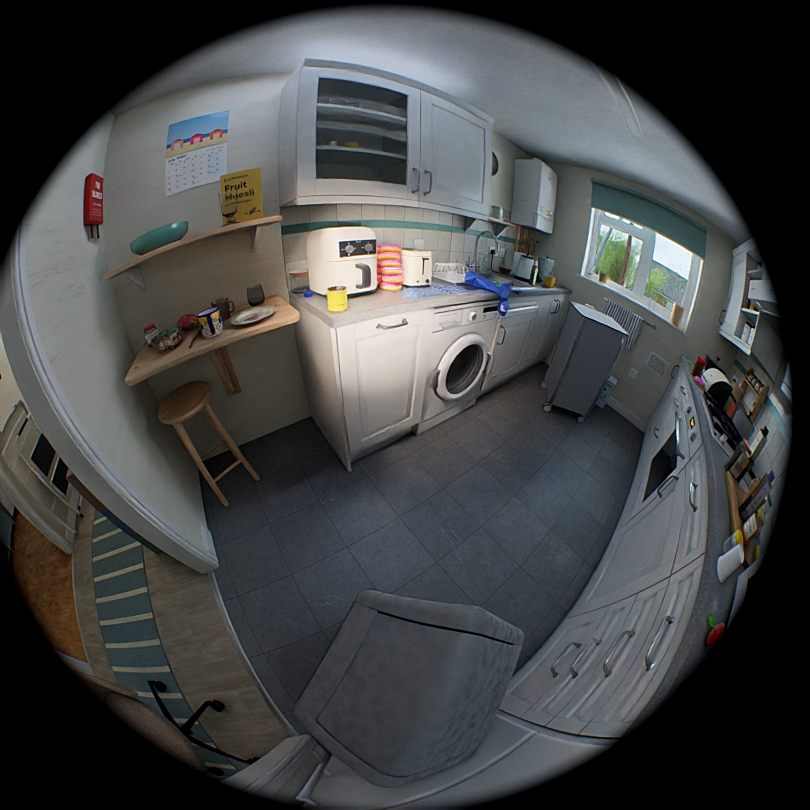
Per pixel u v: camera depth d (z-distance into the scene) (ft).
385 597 1.237
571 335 4.960
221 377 4.012
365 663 0.858
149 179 1.330
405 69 1.239
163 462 2.923
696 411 1.820
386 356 3.560
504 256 6.369
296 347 4.688
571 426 5.642
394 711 0.518
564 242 5.573
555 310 5.866
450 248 5.219
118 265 1.838
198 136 1.308
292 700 1.581
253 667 1.888
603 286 5.106
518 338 5.618
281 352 4.558
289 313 3.013
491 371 5.664
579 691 0.575
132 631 1.488
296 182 2.177
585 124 1.245
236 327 2.758
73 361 1.100
